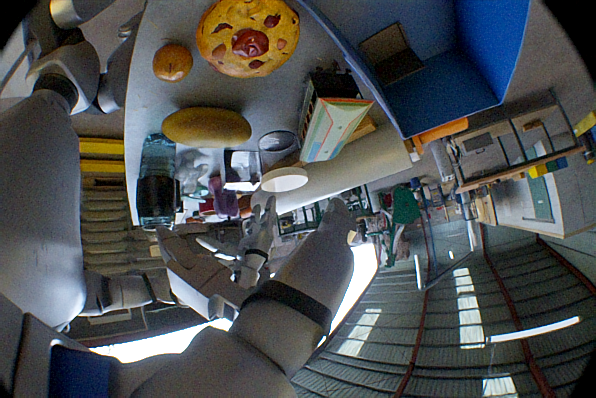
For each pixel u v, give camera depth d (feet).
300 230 12.363
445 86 0.493
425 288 14.678
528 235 21.050
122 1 0.727
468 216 17.662
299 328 0.217
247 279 1.015
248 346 0.185
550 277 10.378
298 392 16.266
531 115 2.647
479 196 15.029
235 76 0.556
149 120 0.686
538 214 7.885
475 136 5.021
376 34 0.433
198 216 2.566
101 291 0.669
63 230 0.405
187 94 0.627
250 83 0.668
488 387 6.816
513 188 12.827
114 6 0.721
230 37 0.376
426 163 10.318
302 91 0.772
